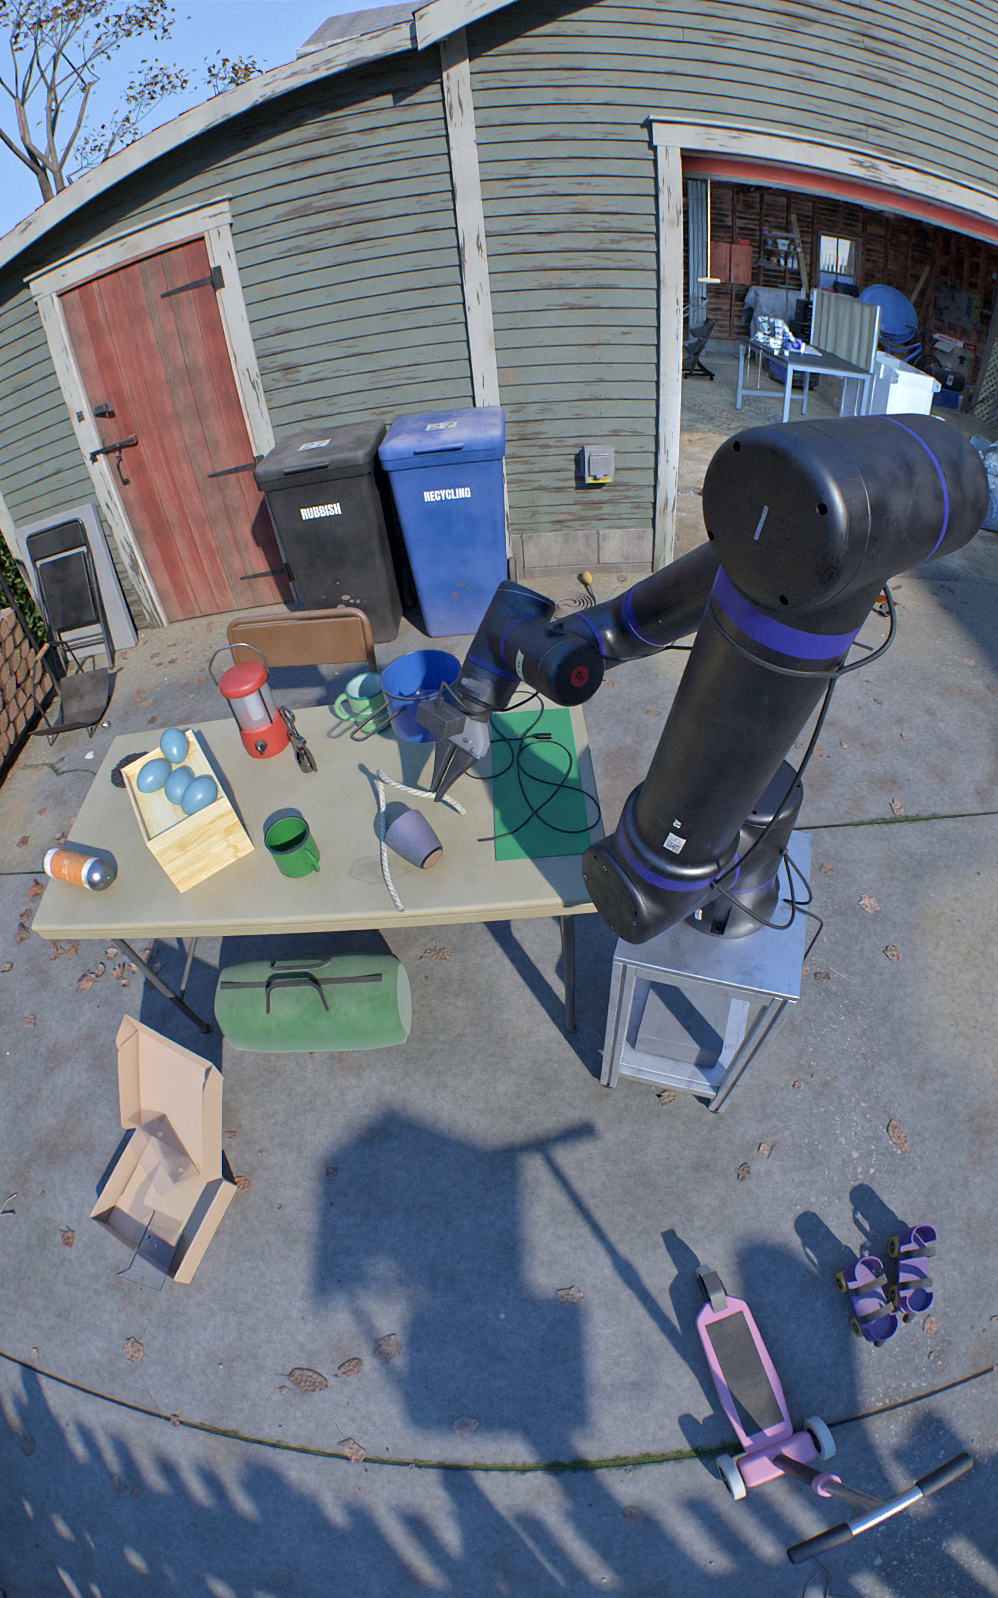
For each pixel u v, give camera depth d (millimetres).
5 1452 784
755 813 904
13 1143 1459
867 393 4272
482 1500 904
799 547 386
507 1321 1210
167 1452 919
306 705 1952
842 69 1220
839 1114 1465
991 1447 771
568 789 1277
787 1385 1032
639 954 1084
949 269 5932
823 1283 1186
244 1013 1530
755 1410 960
